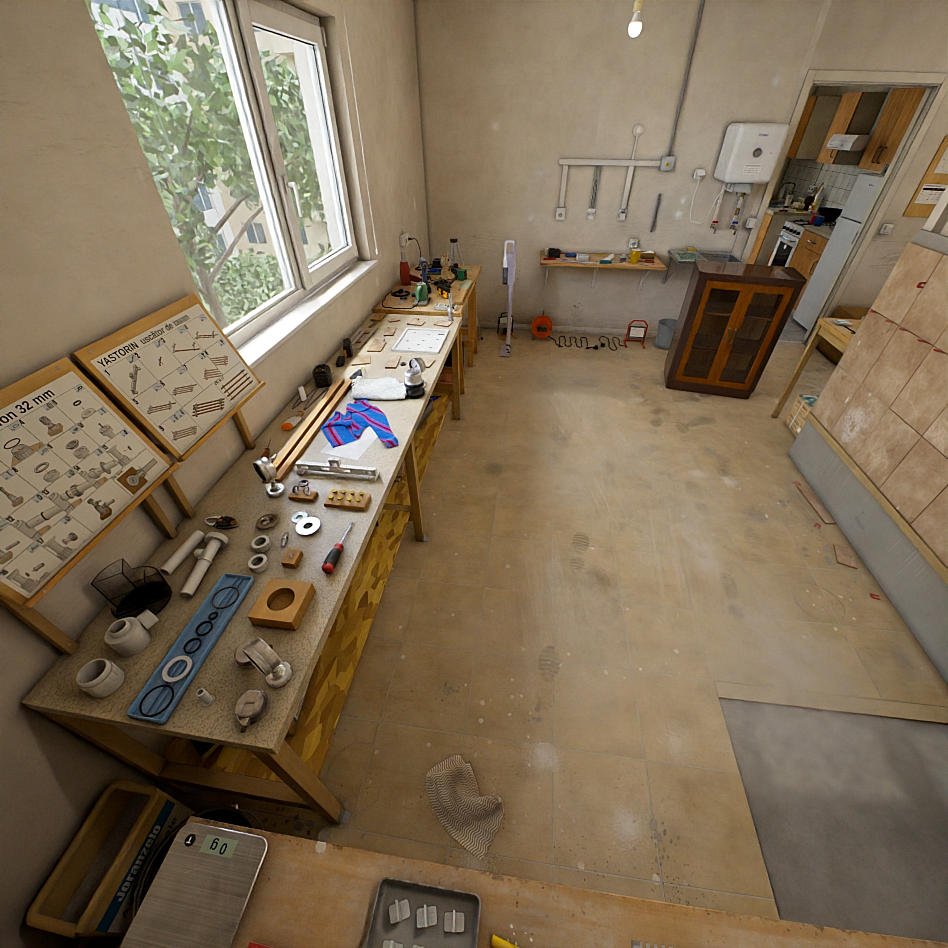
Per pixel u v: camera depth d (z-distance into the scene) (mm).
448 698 1680
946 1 2732
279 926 652
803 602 2008
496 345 4313
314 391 2011
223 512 1390
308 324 2055
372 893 683
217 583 1153
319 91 2131
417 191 3645
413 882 678
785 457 2880
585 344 4333
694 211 3718
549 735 1576
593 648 1839
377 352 2347
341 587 1166
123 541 1167
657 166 3550
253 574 1199
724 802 1412
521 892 684
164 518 1259
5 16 793
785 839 1341
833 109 5180
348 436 1719
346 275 2486
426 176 3821
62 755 1037
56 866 1016
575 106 3372
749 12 2908
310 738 1364
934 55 2902
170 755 1323
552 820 1380
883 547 2073
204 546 1278
